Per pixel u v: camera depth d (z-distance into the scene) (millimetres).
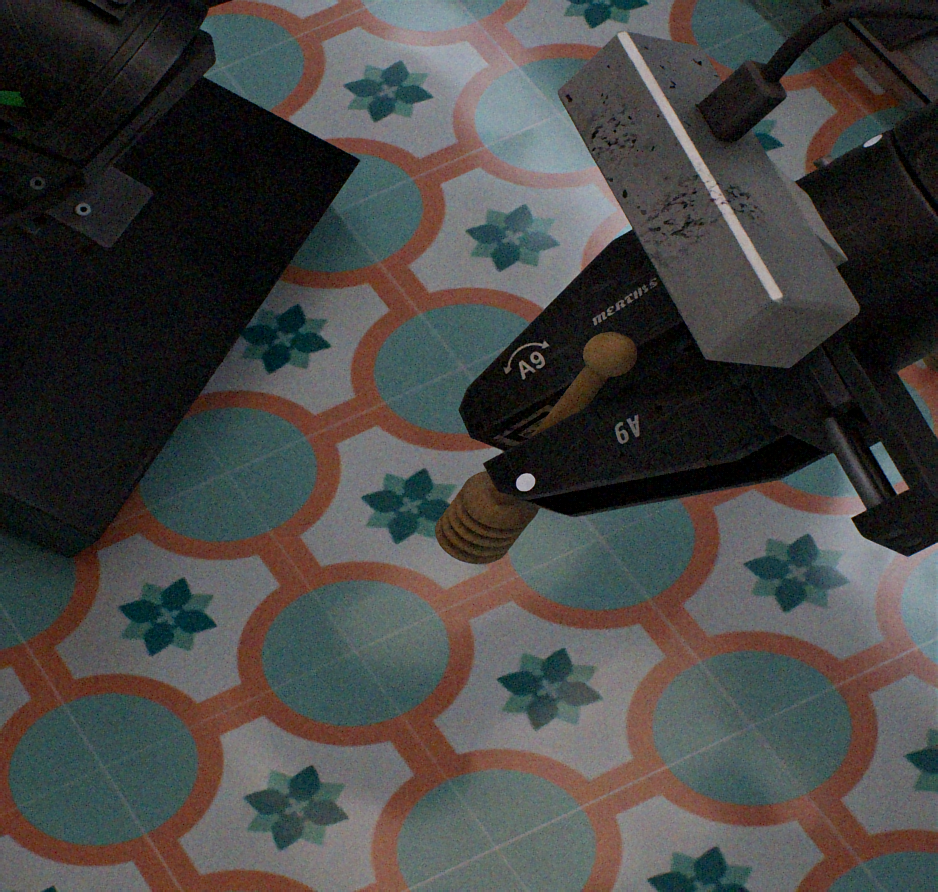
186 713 911
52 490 906
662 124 547
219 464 962
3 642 934
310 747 898
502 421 632
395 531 939
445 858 872
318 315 992
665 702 892
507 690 901
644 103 552
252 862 879
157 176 951
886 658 891
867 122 1010
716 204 533
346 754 895
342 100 1046
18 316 919
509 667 906
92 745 908
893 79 1002
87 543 917
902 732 877
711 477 620
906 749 873
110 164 685
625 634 907
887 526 567
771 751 878
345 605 926
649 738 886
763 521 924
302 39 1064
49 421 912
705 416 601
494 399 635
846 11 524
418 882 868
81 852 888
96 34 628
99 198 787
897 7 522
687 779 876
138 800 895
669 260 542
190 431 971
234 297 948
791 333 531
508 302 986
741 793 872
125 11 626
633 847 866
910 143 575
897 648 893
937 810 861
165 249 944
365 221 1013
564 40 1049
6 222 680
